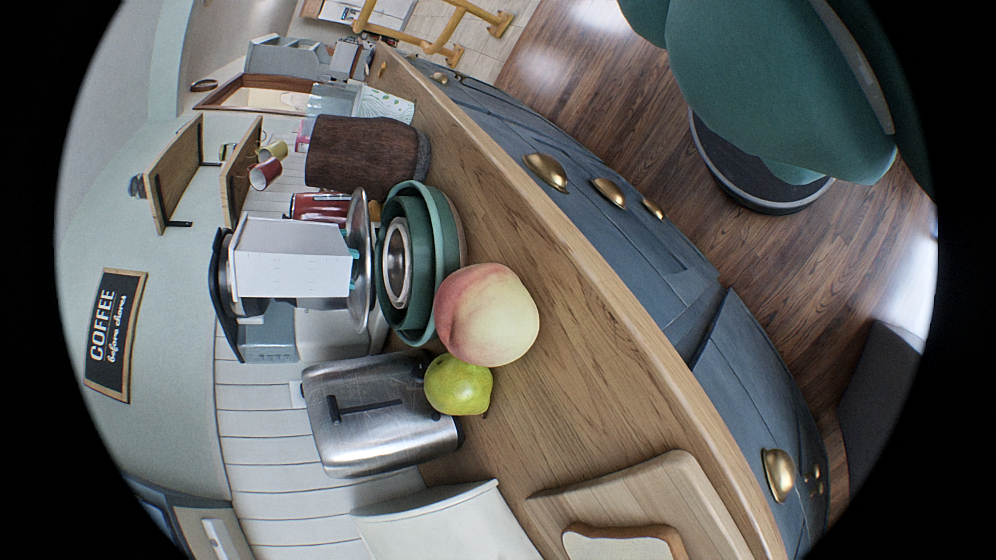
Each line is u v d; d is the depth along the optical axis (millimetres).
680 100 839
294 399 426
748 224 663
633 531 97
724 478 81
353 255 261
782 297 542
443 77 711
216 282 270
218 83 1174
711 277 536
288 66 1755
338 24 3900
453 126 346
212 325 397
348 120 320
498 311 179
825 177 309
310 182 315
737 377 229
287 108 3125
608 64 1089
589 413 173
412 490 404
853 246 309
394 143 345
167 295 344
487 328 175
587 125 1206
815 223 448
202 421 242
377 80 834
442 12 2753
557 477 185
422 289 274
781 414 222
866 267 251
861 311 249
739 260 687
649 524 95
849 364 246
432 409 294
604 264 205
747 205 588
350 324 513
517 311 184
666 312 255
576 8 1203
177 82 576
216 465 189
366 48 2075
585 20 1165
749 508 54
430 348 378
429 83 486
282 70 1745
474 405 222
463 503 216
